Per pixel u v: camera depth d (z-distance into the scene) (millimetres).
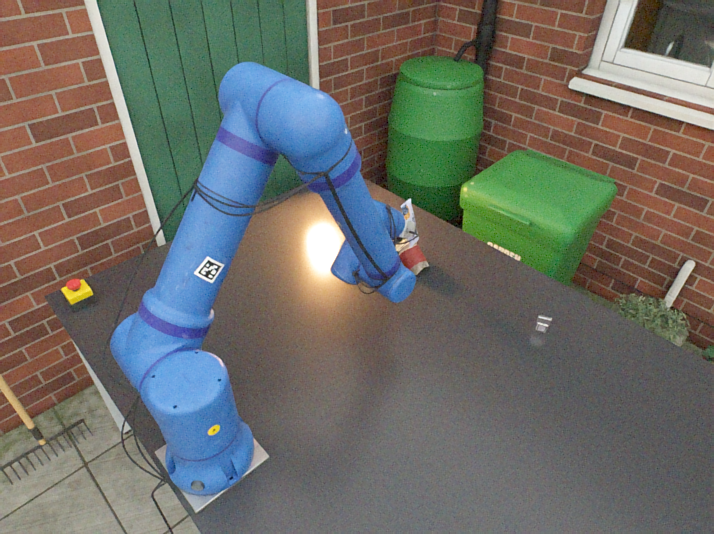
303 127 844
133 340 1050
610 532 1038
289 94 865
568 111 2416
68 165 1721
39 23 1470
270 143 920
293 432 1212
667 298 2400
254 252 1765
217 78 1995
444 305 1568
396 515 1061
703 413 1269
